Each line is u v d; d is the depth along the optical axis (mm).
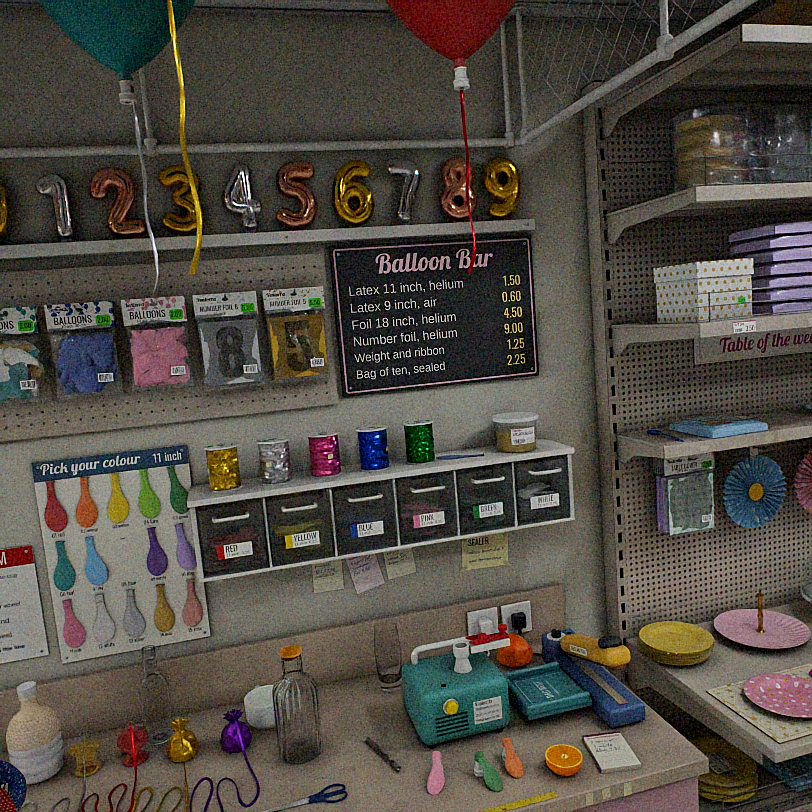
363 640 1771
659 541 1912
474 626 1837
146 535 1621
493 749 1441
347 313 1684
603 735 1442
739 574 1993
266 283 1624
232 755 1494
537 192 1792
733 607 1999
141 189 1552
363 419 1735
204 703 1683
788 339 1949
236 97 1583
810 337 1967
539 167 1787
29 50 1469
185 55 1547
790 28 1294
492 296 1774
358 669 1775
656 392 1862
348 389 1703
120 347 1574
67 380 1486
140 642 1643
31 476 1553
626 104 1638
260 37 1583
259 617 1718
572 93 1789
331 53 1627
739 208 1720
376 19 1645
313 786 1372
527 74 1753
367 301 1693
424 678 1496
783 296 1586
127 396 1571
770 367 1948
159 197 1563
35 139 1488
